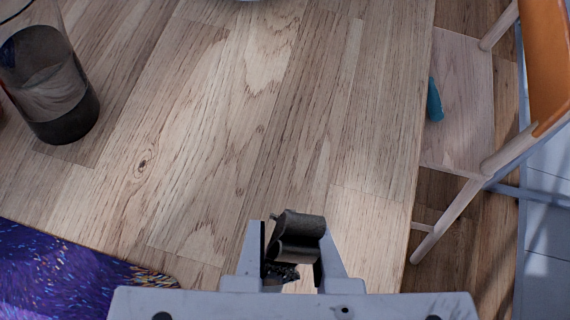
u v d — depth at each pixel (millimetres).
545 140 1057
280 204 508
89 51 581
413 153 551
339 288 156
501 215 1332
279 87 577
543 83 648
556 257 1283
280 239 178
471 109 859
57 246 463
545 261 1274
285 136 547
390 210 515
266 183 518
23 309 429
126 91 557
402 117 572
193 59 586
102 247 470
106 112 542
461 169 798
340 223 504
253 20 624
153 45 592
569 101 565
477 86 886
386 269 484
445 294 139
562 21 612
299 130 552
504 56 1627
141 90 560
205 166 521
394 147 552
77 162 510
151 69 575
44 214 479
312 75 590
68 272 452
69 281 448
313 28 626
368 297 138
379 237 500
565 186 1398
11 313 426
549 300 1220
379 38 628
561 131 1497
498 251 1280
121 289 134
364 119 566
